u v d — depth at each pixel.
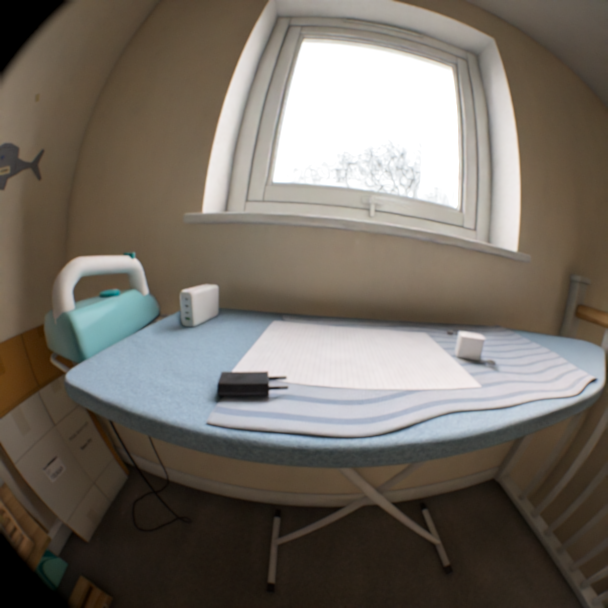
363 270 0.560
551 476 1.005
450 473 0.785
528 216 0.564
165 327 0.325
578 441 0.901
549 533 0.365
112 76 0.291
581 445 0.860
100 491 0.371
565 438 0.539
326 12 0.430
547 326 0.662
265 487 0.711
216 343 0.303
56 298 0.149
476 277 0.591
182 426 0.142
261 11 0.324
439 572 0.399
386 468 0.727
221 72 0.393
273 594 0.312
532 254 0.593
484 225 0.711
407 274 0.572
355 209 0.669
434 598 0.288
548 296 0.634
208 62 0.373
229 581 0.319
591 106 0.449
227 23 0.325
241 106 0.528
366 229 0.507
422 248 0.561
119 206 0.450
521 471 0.902
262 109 0.570
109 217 0.451
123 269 0.288
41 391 0.283
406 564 0.460
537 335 0.485
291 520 0.653
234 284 0.540
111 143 0.389
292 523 0.639
